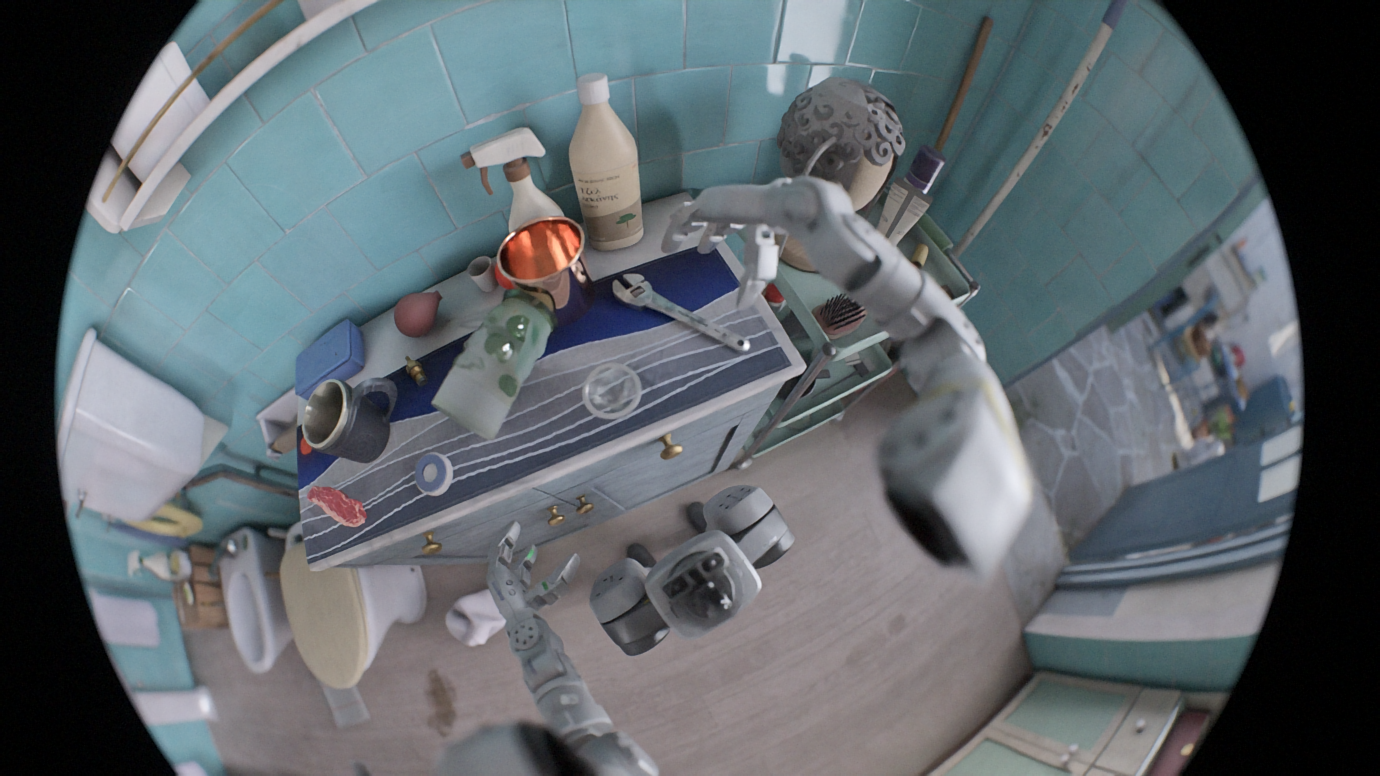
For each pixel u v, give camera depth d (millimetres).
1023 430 1310
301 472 410
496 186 454
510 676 981
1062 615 857
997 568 1097
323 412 375
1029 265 700
